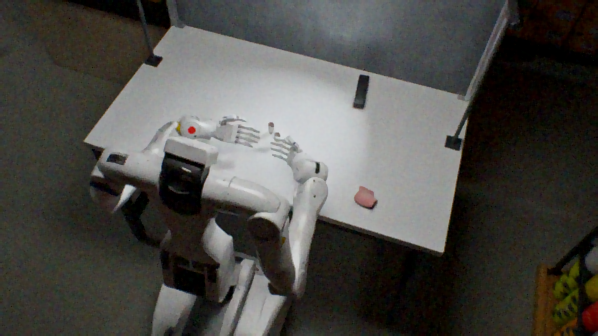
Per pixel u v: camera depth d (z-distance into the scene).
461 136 2.001
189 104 2.058
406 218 1.772
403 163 1.914
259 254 1.347
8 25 3.537
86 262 2.509
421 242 1.719
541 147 3.033
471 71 2.022
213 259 1.492
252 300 2.030
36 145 2.927
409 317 2.394
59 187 2.763
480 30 1.866
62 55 3.211
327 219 1.779
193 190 1.304
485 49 1.911
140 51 2.906
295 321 2.367
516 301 2.457
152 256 2.539
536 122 3.150
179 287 1.625
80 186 2.771
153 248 2.565
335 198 1.812
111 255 2.535
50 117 3.054
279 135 1.906
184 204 1.345
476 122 3.135
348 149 1.946
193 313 1.975
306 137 1.974
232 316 1.923
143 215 2.676
